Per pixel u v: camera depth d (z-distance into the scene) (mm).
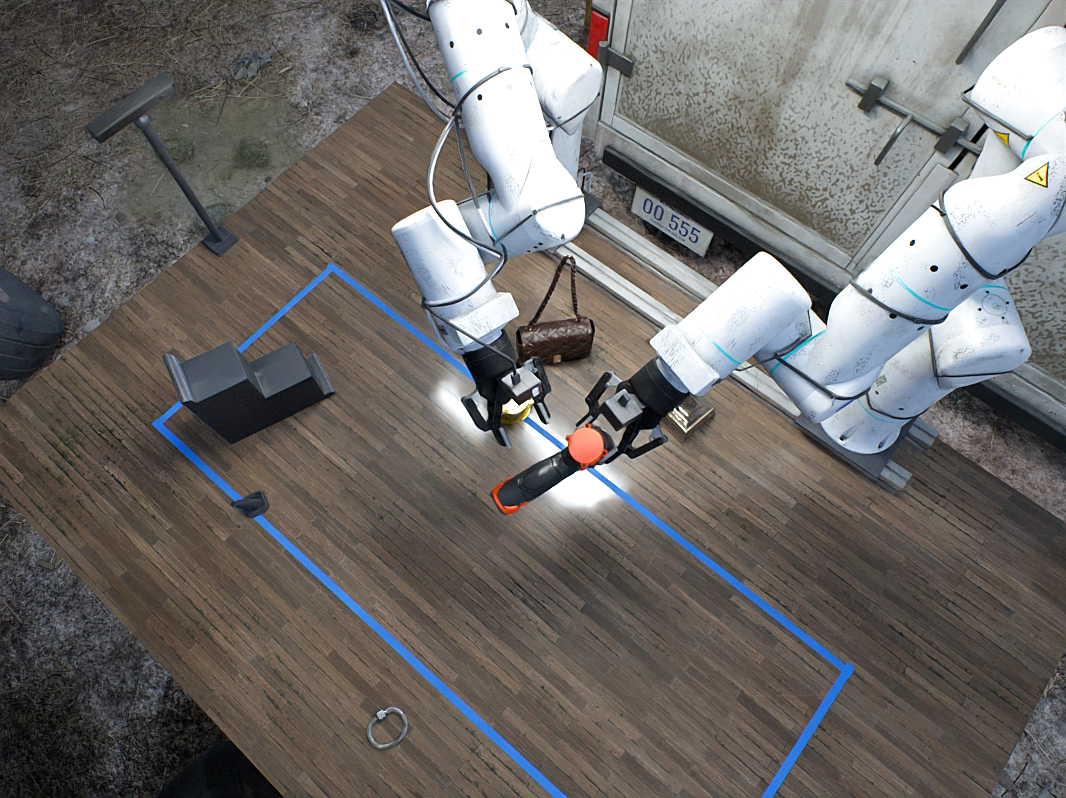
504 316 962
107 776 1964
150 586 1301
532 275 1557
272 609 1284
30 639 2106
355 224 1613
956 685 1226
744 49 1706
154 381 1463
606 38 1949
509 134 875
